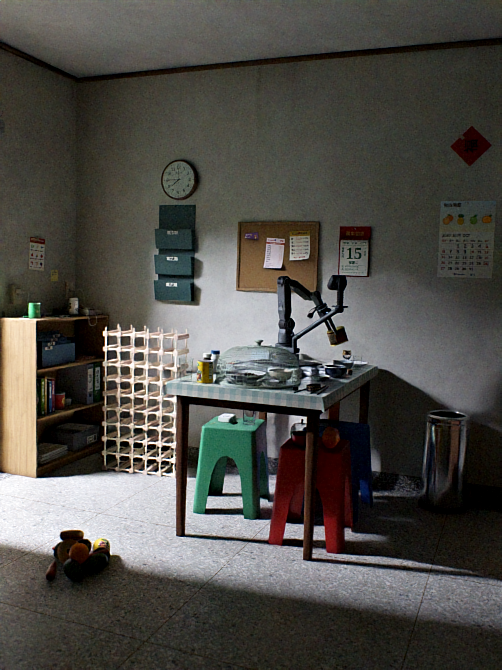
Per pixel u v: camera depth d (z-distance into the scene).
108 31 3.646
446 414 3.751
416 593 2.634
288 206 4.071
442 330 3.787
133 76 4.378
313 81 3.959
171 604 2.490
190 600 2.527
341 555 2.986
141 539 3.099
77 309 4.350
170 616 2.401
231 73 4.146
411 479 3.909
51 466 4.112
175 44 3.833
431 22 3.377
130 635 2.263
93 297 4.636
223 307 4.278
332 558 2.951
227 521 3.364
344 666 2.116
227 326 4.277
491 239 3.652
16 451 3.991
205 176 4.260
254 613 2.443
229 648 2.203
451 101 3.680
